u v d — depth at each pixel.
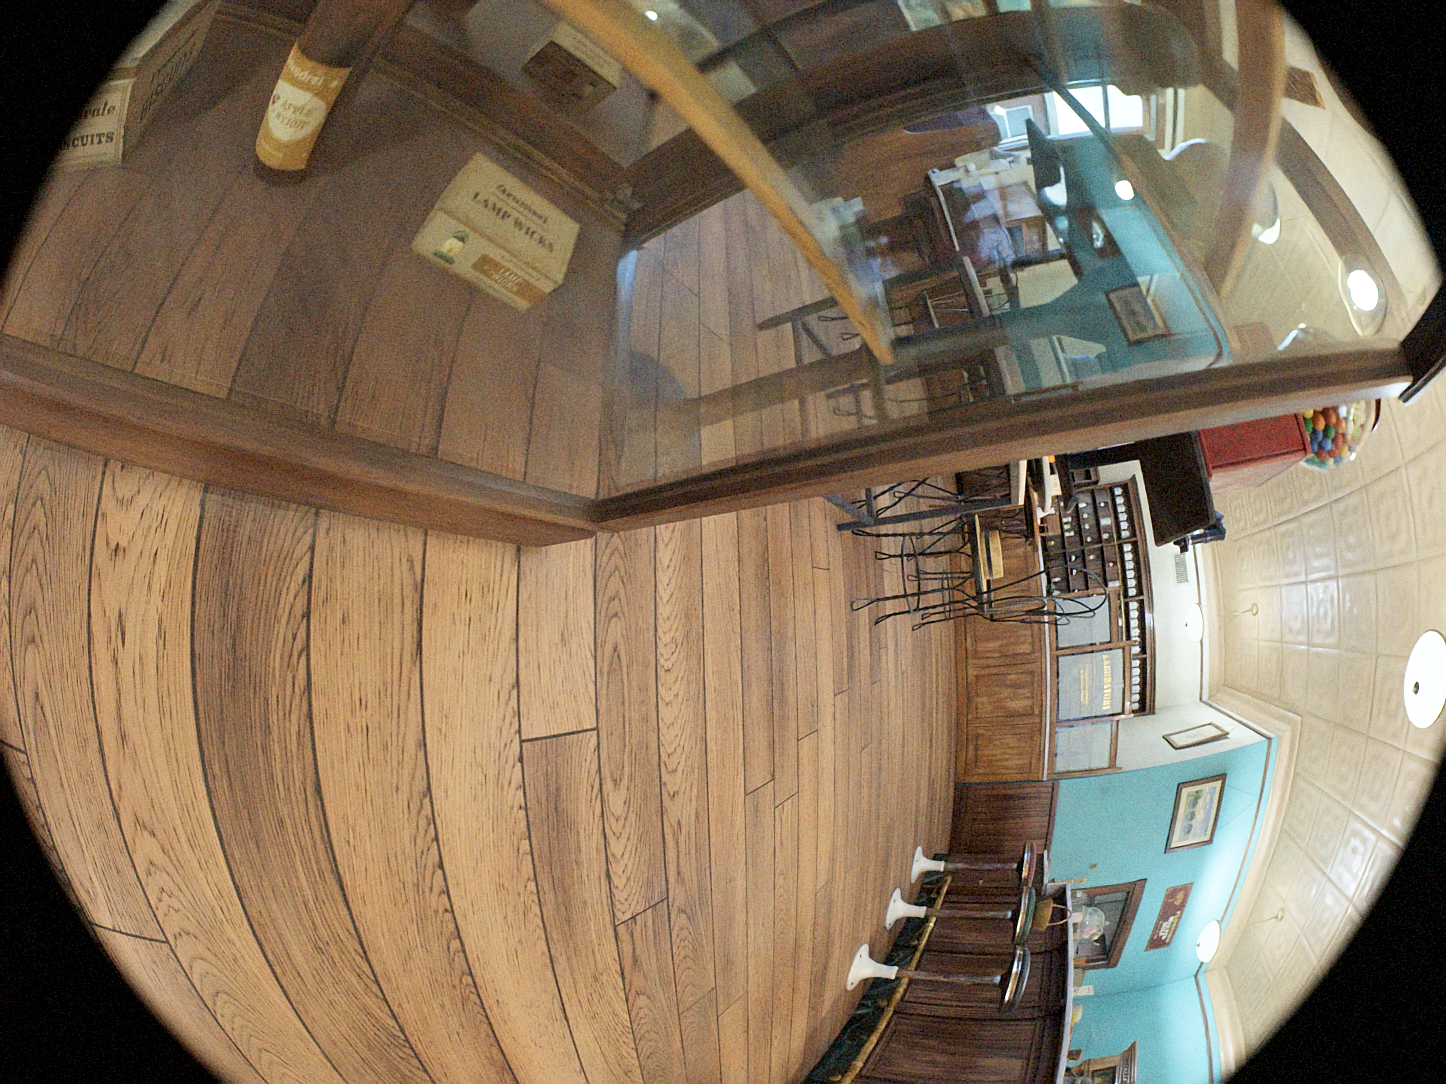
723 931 0.759
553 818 0.535
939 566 3.575
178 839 0.133
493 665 0.522
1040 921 1.308
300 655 0.326
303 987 0.157
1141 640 4.414
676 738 0.773
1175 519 0.355
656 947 0.606
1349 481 1.102
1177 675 3.991
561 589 0.633
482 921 0.393
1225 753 2.132
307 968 0.179
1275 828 1.327
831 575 1.482
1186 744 2.671
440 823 0.404
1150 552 4.558
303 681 0.322
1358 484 0.985
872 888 1.560
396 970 0.268
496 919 0.409
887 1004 1.317
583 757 0.604
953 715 3.693
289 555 0.334
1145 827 2.445
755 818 0.930
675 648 0.813
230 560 0.277
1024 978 0.896
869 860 1.542
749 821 0.909
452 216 0.293
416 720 0.421
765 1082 0.710
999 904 1.990
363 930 0.266
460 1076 0.221
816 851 1.159
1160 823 2.357
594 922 0.528
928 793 2.593
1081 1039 1.337
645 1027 0.511
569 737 0.593
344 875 0.282
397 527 0.447
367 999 0.212
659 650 0.779
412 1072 0.175
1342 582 1.207
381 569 0.423
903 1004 1.296
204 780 0.192
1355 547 1.045
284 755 0.281
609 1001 0.484
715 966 0.709
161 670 0.186
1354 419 0.149
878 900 1.626
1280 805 1.399
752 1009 0.766
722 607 0.953
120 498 0.166
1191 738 2.753
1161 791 2.468
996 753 3.563
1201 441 0.291
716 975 0.703
